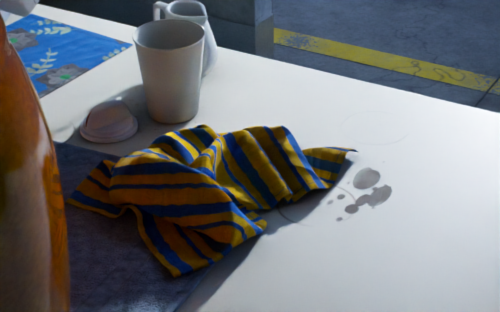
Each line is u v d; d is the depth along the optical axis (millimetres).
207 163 1110
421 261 1051
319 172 1171
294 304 1003
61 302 894
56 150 1216
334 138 1234
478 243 1072
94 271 1040
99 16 3111
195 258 1048
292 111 1285
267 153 1161
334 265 1048
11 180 800
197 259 1046
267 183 1132
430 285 1021
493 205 1123
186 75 1235
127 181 1107
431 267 1043
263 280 1032
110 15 3090
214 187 1081
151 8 3010
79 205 1124
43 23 1485
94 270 1042
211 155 1123
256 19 2874
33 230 828
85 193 1137
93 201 1130
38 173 832
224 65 1380
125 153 1217
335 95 1313
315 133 1244
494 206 1122
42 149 844
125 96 1321
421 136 1234
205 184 1084
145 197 1090
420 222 1102
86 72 1373
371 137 1235
